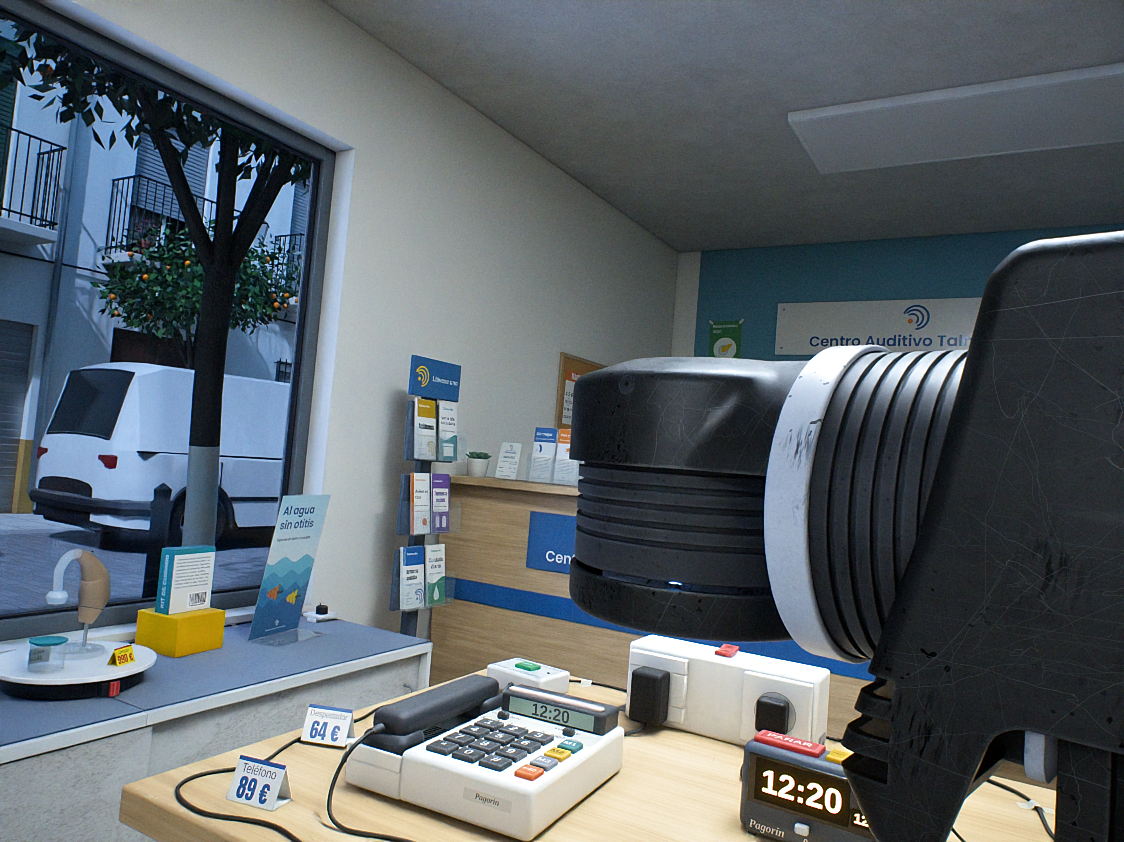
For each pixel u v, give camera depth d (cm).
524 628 293.9
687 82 296.6
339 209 277.9
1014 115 294.3
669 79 295.4
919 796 19.1
